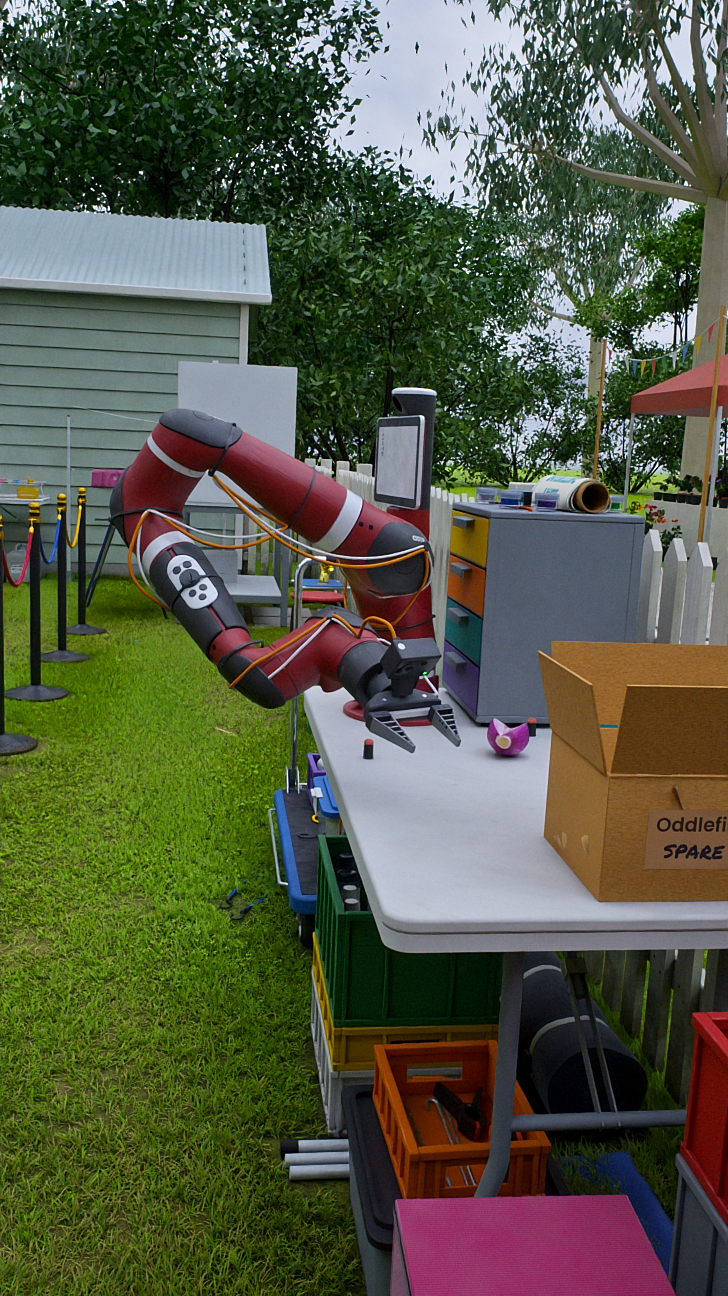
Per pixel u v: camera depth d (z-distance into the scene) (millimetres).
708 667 1487
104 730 4740
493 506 2162
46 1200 1799
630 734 1217
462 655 2180
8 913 2871
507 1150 1337
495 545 1999
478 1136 1666
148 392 9581
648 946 1242
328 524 1790
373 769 1758
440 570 4351
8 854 3256
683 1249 1179
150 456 1733
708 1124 1132
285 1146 1932
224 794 3902
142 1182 1833
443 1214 1099
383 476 2127
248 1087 2117
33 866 3158
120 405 9563
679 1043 2058
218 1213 1759
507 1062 1315
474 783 1708
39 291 9320
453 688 2254
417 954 1943
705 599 2012
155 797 3855
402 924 1203
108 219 10815
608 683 1467
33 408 9486
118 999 2451
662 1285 1017
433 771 1762
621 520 2020
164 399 9605
